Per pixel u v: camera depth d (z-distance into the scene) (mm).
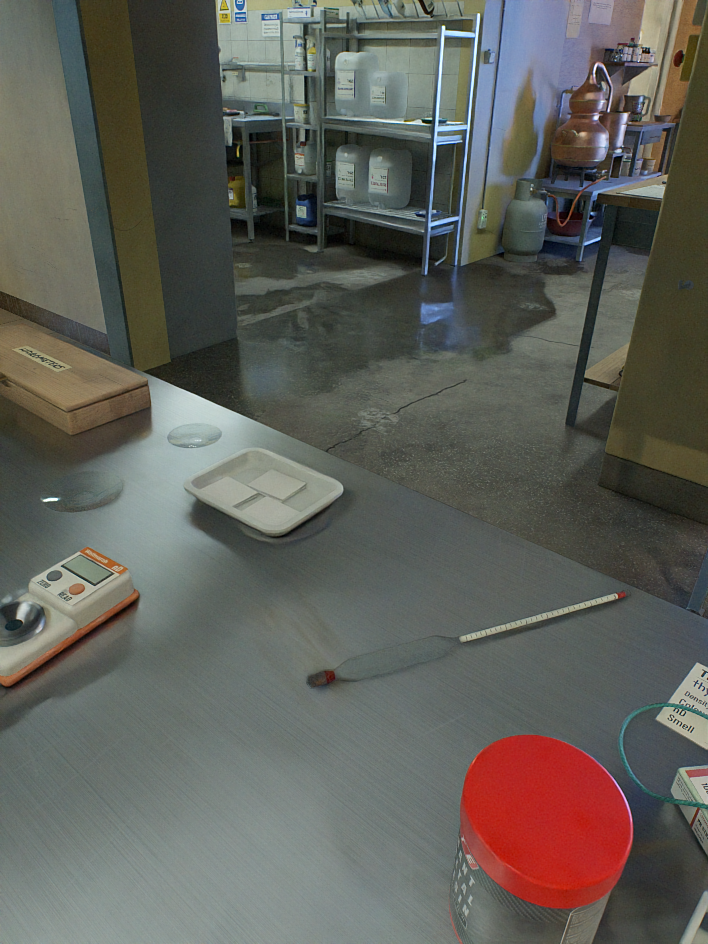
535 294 4398
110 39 2585
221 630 545
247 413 2828
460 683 502
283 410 2858
